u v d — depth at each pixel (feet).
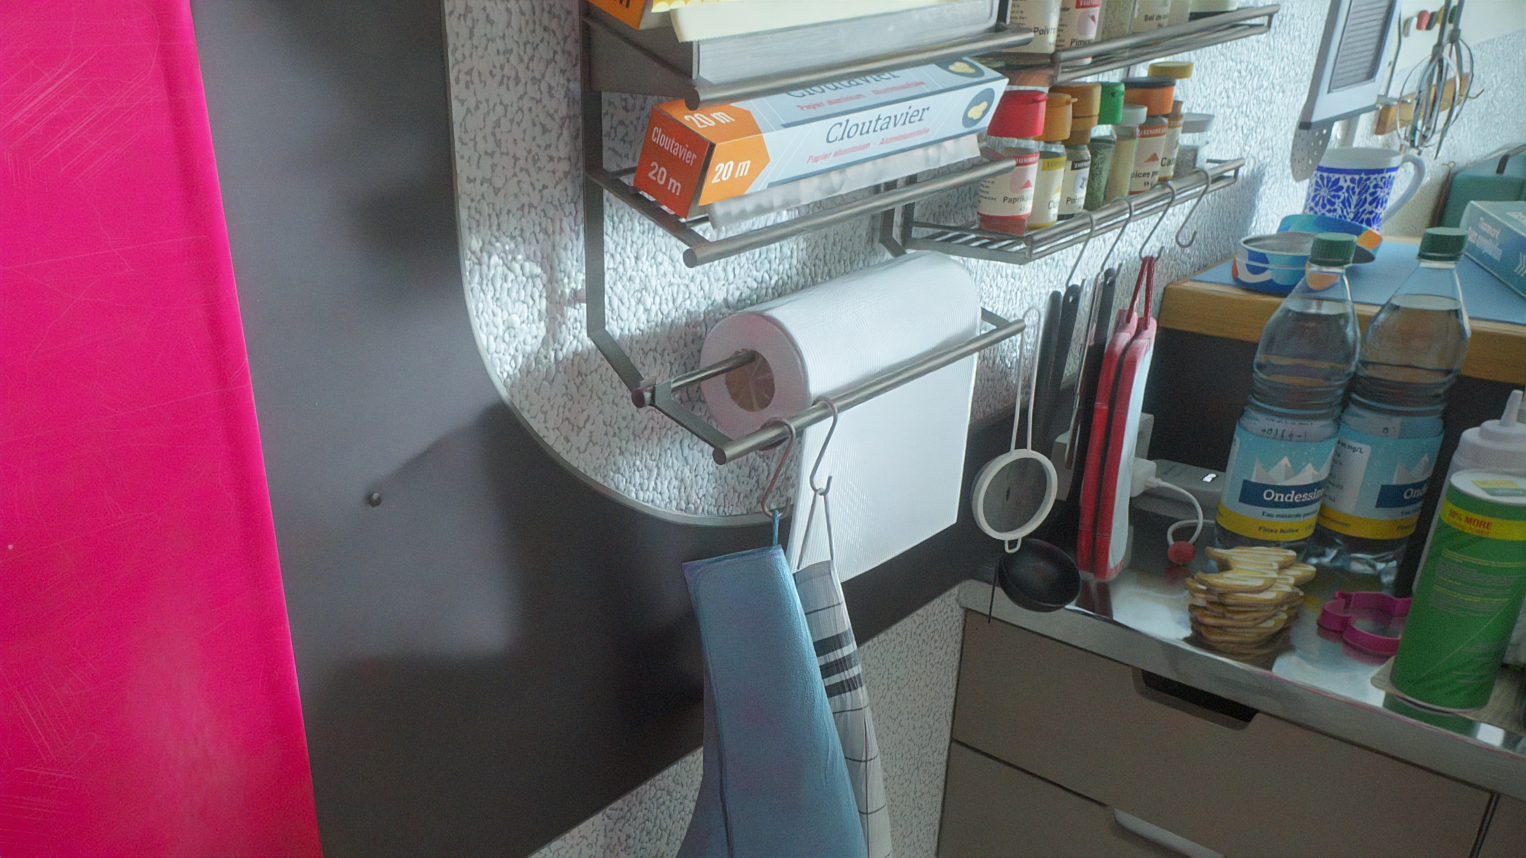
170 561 2.102
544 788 3.026
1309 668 3.655
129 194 1.871
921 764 4.515
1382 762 3.567
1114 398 3.629
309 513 2.301
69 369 1.888
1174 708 3.945
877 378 2.783
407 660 2.584
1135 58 3.216
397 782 2.673
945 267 3.065
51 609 1.985
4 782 2.023
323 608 2.391
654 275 2.778
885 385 2.764
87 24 1.764
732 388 2.839
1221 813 3.953
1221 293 4.522
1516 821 3.386
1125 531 3.859
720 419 2.896
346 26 2.061
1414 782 3.527
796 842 2.842
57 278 1.837
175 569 2.113
